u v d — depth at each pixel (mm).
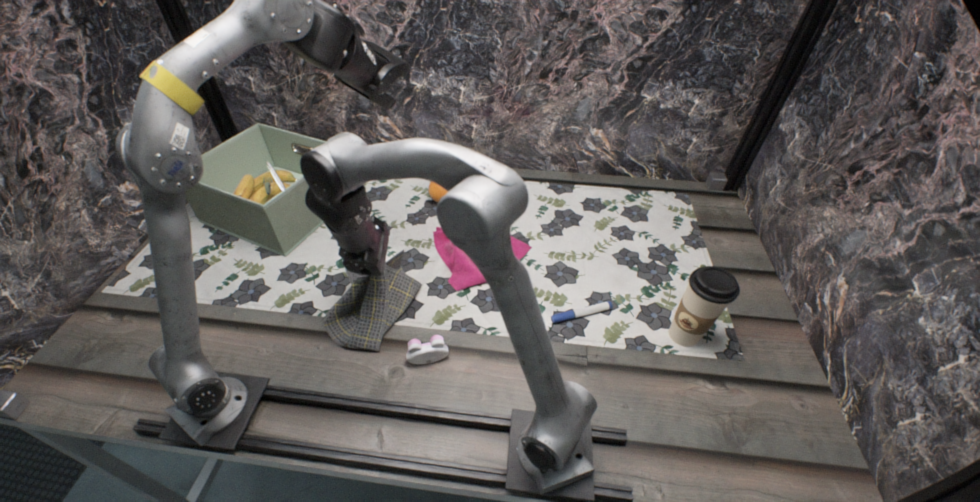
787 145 988
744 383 792
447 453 707
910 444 616
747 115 1083
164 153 459
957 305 567
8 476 1527
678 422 741
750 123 1087
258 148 1211
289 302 931
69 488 1507
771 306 917
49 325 866
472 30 1026
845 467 686
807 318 865
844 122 813
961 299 562
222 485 1517
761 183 1082
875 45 751
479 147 1253
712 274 752
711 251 1036
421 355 798
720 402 766
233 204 978
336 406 757
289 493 1499
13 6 732
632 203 1166
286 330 881
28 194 805
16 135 773
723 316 898
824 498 655
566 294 943
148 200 504
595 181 1240
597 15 968
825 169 854
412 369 817
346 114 1232
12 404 739
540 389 537
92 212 933
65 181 871
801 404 762
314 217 1077
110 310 919
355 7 1022
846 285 771
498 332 874
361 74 649
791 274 929
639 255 1026
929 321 607
